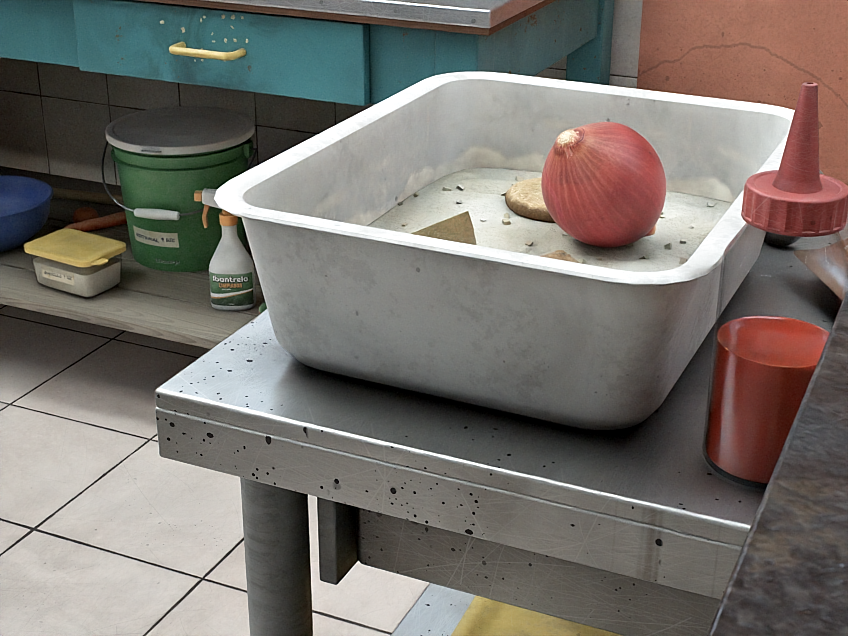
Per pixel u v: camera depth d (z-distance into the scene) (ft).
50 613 6.492
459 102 3.000
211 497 7.471
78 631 6.365
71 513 7.312
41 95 10.382
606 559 2.034
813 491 1.099
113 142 8.216
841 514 1.067
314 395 2.278
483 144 3.032
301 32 6.490
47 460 7.834
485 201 2.767
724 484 2.018
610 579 2.307
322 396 2.275
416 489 2.137
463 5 6.077
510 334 2.088
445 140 2.980
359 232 2.077
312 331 2.271
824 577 0.988
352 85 6.483
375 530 2.488
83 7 6.978
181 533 7.139
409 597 6.629
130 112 10.082
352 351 2.254
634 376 2.049
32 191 9.174
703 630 2.266
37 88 10.372
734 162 2.803
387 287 2.149
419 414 2.218
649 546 1.992
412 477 2.131
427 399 2.267
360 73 6.440
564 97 2.929
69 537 7.097
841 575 0.991
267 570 2.469
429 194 2.804
